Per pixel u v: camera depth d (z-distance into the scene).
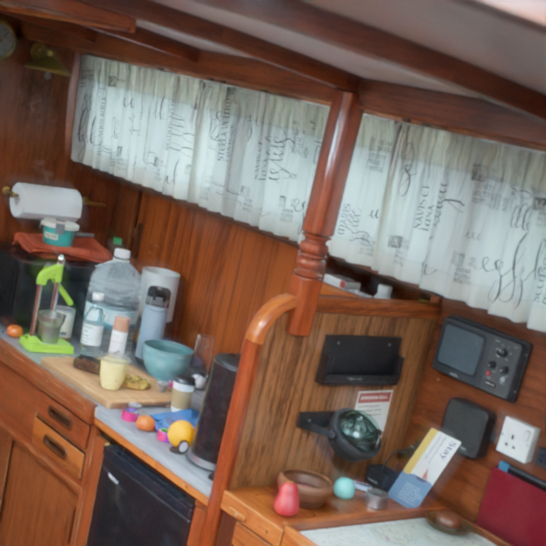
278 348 2.498
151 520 2.814
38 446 3.306
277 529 2.378
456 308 2.738
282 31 1.909
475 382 2.650
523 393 2.579
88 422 3.025
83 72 3.666
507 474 2.580
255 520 2.438
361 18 1.455
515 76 1.654
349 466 2.790
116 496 2.947
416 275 2.555
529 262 2.278
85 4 1.954
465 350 2.669
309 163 2.820
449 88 2.071
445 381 2.768
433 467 2.694
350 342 2.622
